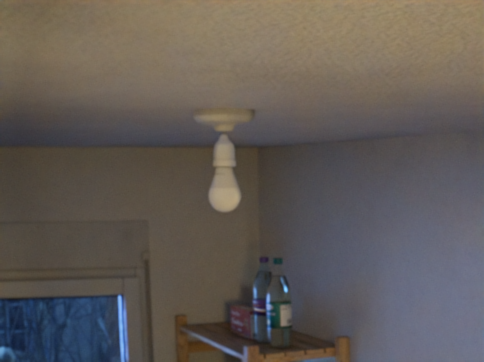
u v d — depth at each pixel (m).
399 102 1.592
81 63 0.960
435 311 2.854
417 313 2.942
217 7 0.664
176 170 3.859
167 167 3.840
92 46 0.837
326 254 3.485
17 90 1.231
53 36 0.766
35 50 0.846
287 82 1.222
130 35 0.781
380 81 1.228
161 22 0.720
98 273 3.695
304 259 3.648
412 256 2.970
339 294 3.396
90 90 1.266
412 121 2.171
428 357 2.884
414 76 1.169
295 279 3.720
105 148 3.705
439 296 2.836
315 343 3.411
